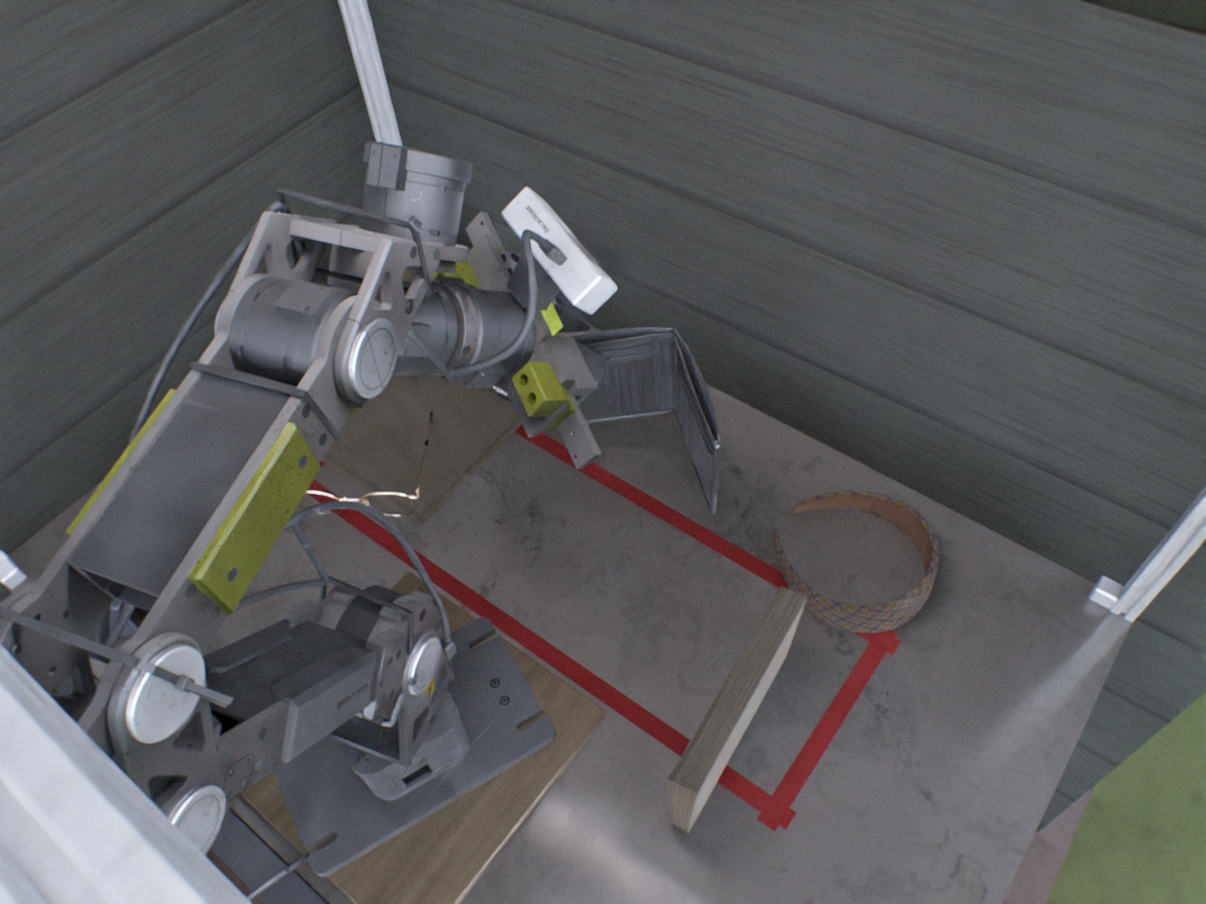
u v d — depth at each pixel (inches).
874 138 30.42
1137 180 26.10
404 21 40.45
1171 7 7.07
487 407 38.36
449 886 26.74
